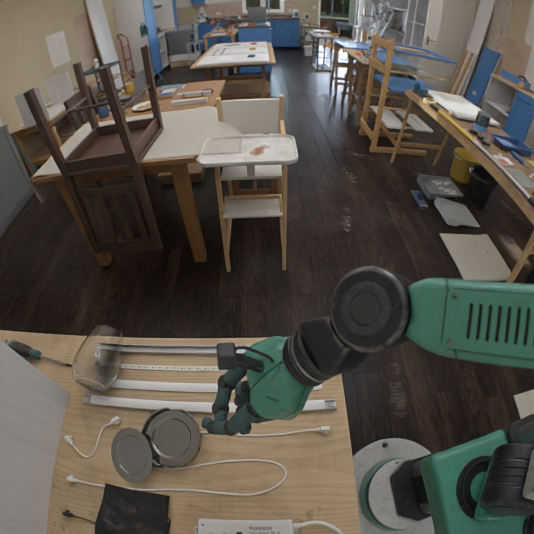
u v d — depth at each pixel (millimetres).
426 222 2093
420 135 3178
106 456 448
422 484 836
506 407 1179
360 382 1338
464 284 194
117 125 1022
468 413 1190
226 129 1457
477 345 180
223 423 326
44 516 343
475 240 1955
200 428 494
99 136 1435
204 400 529
